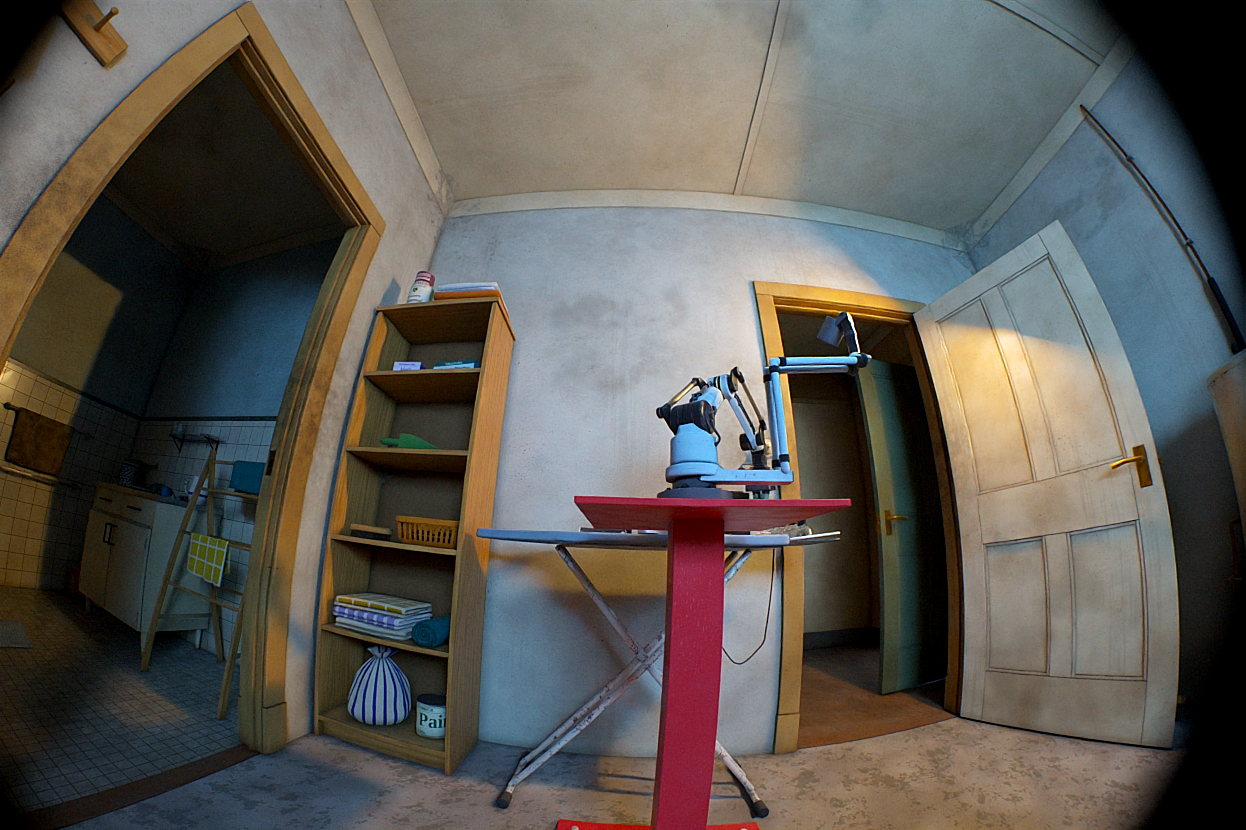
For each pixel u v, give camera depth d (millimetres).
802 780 955
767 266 1846
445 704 1171
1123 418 670
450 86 1390
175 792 492
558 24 1129
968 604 1217
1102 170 728
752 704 1265
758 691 1279
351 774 880
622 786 1029
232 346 2053
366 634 1181
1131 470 633
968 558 1268
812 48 1067
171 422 1929
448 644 1241
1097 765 418
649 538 1074
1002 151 1150
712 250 1899
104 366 1646
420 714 1138
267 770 753
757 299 1767
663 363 1720
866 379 2122
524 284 1920
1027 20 541
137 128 420
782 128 1482
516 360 1786
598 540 1088
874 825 636
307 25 779
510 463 1640
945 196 1554
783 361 803
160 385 2065
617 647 1386
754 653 1257
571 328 1813
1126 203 663
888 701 1480
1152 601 484
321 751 959
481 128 1628
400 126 1505
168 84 444
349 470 1402
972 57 816
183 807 461
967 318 1363
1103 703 541
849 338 858
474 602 1336
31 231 275
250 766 738
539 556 1516
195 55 472
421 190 1822
